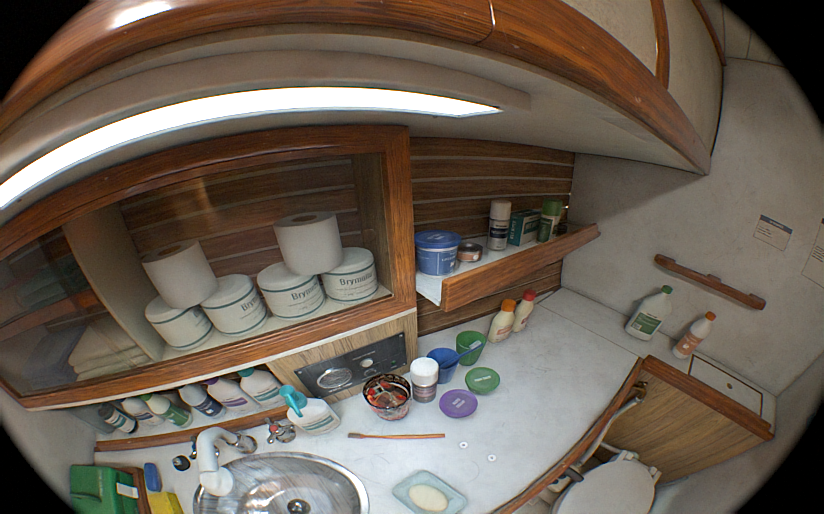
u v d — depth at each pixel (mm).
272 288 358
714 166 278
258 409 420
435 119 246
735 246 288
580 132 238
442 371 459
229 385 364
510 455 314
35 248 151
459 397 429
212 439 226
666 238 479
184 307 284
